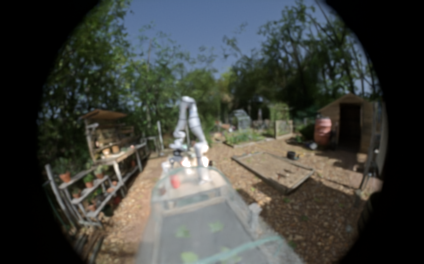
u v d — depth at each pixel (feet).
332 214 2.200
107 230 2.451
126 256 1.712
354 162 4.436
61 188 1.508
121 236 2.437
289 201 3.814
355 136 8.848
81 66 4.158
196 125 2.571
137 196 5.116
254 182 6.006
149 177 7.520
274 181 5.296
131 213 3.816
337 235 1.339
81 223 1.915
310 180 4.831
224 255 0.392
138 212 3.911
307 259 1.270
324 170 5.288
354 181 2.930
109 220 2.998
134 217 3.556
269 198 4.385
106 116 5.529
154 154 13.381
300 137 12.475
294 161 7.626
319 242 1.543
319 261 0.974
